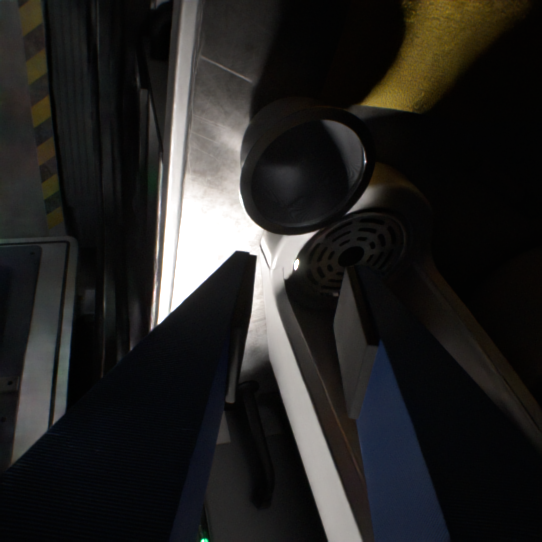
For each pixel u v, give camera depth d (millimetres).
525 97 306
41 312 1137
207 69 237
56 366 1021
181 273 344
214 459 488
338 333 96
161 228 321
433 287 336
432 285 337
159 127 678
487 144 335
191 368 55
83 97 1108
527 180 379
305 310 360
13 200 1256
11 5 922
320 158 284
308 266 331
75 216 1394
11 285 1181
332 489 269
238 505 457
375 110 285
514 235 435
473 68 277
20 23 948
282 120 209
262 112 237
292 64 248
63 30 985
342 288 98
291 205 279
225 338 63
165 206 295
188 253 331
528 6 256
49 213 1318
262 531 442
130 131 1205
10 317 1094
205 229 318
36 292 1185
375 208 301
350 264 374
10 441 864
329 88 259
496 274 453
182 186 287
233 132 268
